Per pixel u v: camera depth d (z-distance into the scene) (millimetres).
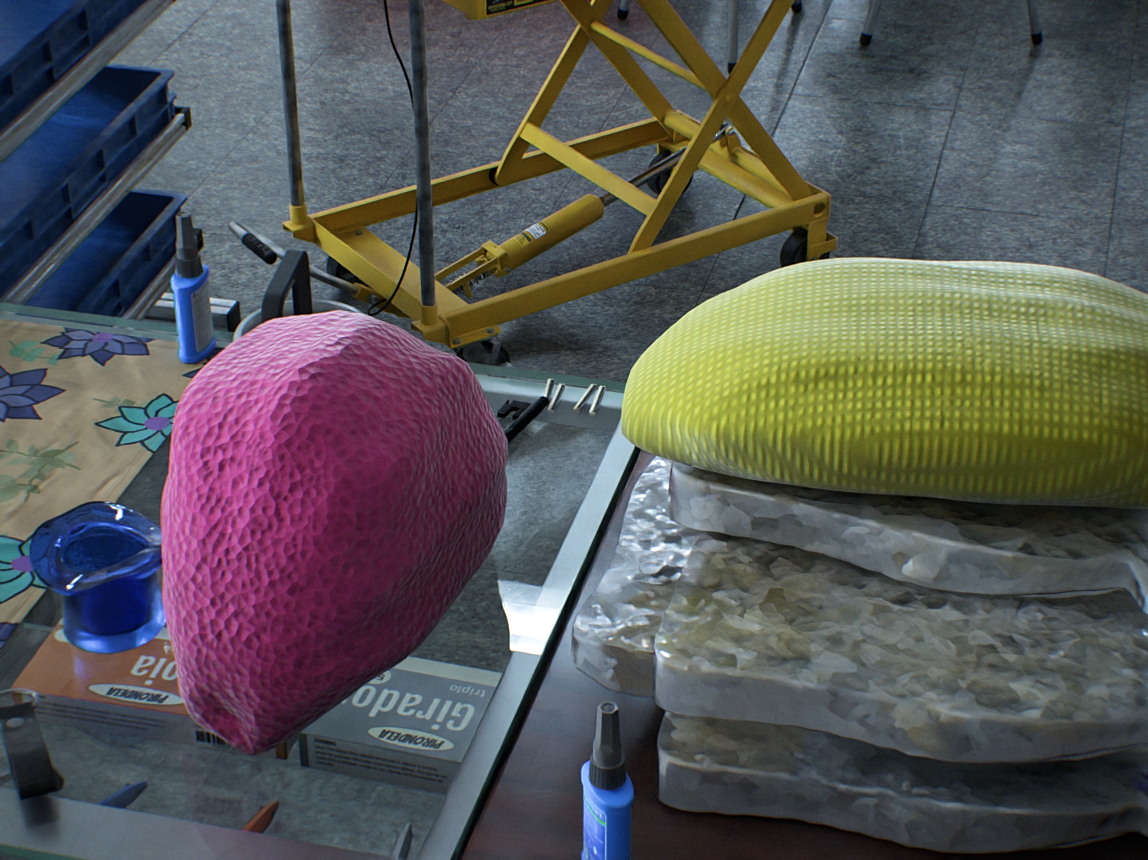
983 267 1269
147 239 3016
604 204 3610
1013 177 4015
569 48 3676
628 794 1126
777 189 3724
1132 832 1196
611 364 3447
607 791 1127
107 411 1564
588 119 4233
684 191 3946
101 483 1485
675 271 3708
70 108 3087
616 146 3856
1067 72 4424
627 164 4063
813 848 1185
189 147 4127
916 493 1202
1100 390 1176
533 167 3771
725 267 3720
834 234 3823
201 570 1220
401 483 1222
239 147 4127
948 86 4366
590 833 1147
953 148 4120
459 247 3783
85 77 2740
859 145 4132
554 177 4016
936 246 3784
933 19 4666
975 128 4196
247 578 1209
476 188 3721
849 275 1258
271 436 1210
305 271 1420
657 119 3843
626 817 1128
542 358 3463
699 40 4568
